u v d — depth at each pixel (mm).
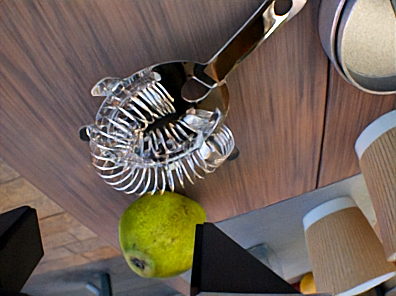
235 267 80
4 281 82
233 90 227
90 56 181
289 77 228
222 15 179
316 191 383
